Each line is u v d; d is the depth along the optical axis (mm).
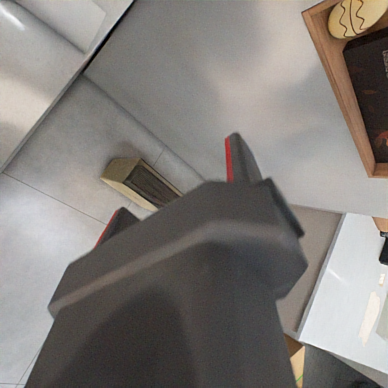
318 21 496
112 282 87
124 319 70
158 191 1044
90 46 400
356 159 781
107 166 1325
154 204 1245
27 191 1118
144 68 902
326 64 547
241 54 637
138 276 79
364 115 685
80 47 373
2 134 346
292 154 932
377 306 1712
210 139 1152
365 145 739
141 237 90
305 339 1060
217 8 557
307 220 1294
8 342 1149
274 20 519
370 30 647
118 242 100
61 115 1162
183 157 1558
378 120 676
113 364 61
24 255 1143
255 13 525
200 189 85
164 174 1551
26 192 1116
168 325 58
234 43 617
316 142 802
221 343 51
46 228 1185
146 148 1452
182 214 82
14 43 342
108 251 100
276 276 86
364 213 1067
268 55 601
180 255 73
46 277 1213
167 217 87
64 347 80
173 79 876
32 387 77
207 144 1217
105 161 1315
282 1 479
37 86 364
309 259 1180
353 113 657
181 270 68
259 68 649
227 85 767
